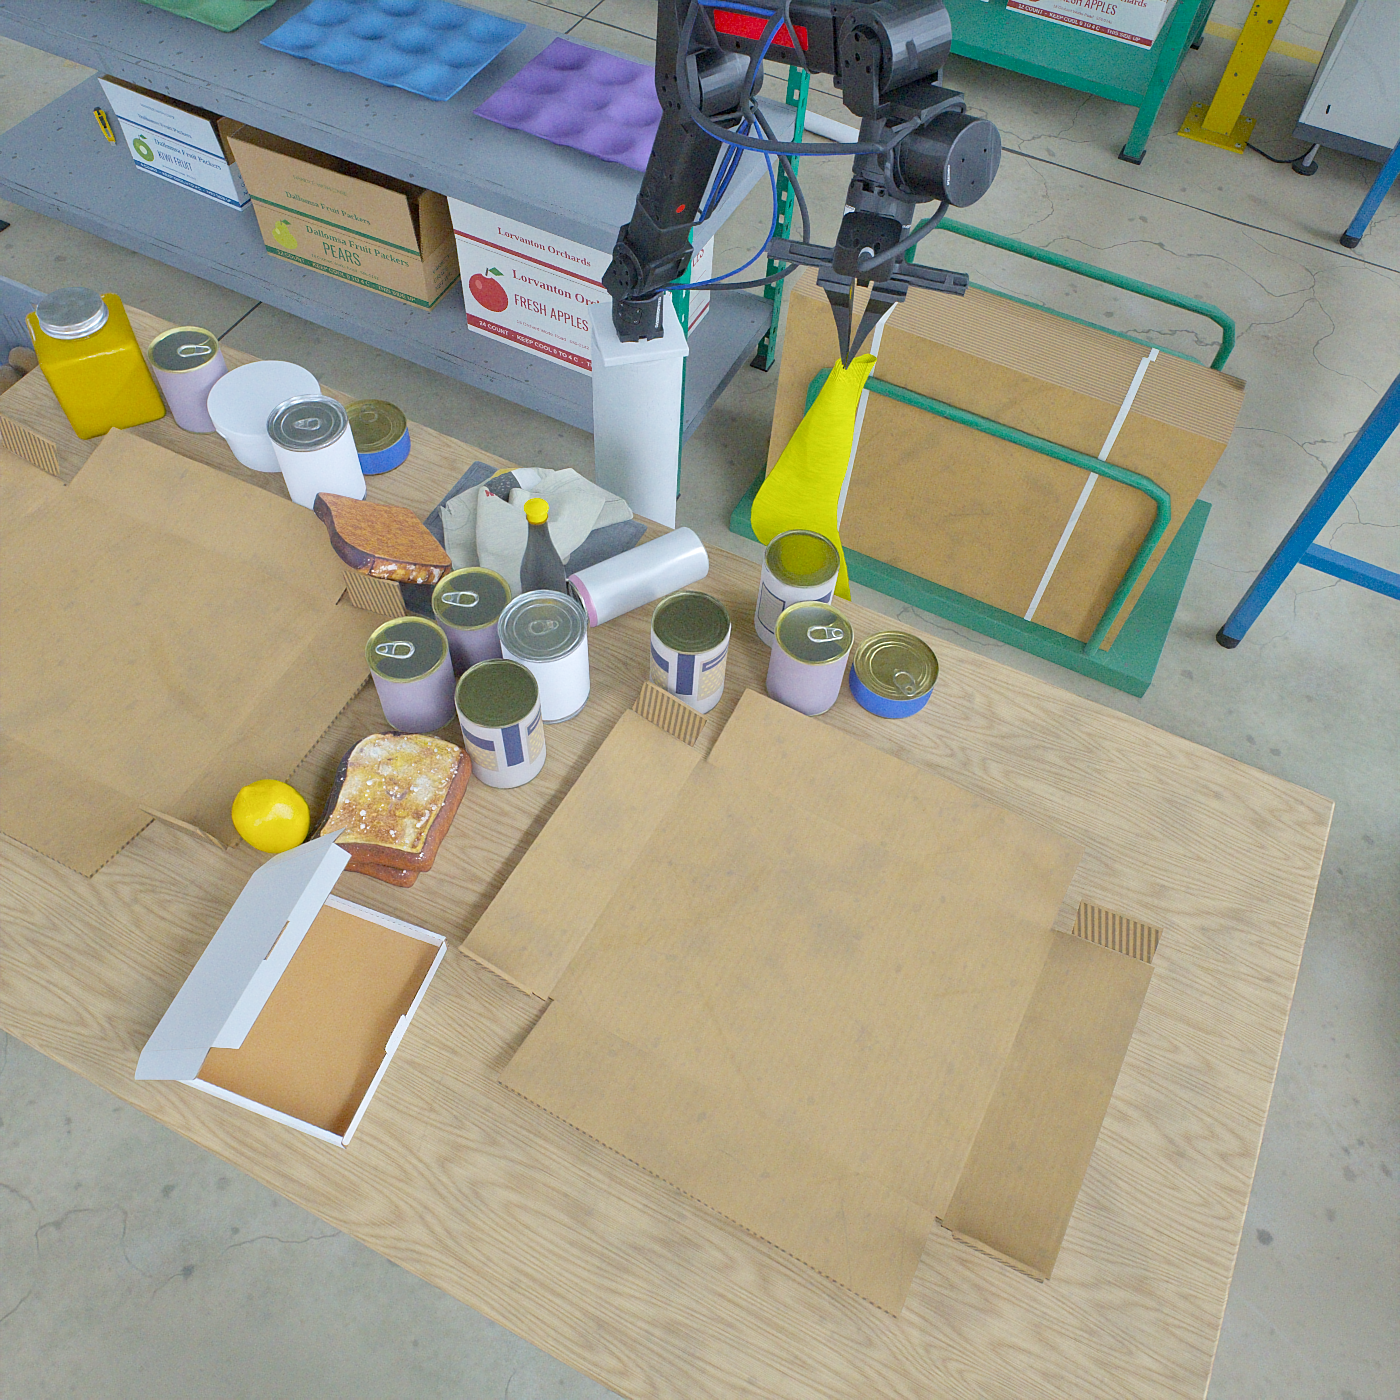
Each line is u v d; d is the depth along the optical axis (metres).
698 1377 0.845
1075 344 1.821
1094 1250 0.904
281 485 1.298
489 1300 0.866
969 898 1.057
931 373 1.857
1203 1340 0.873
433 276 2.368
